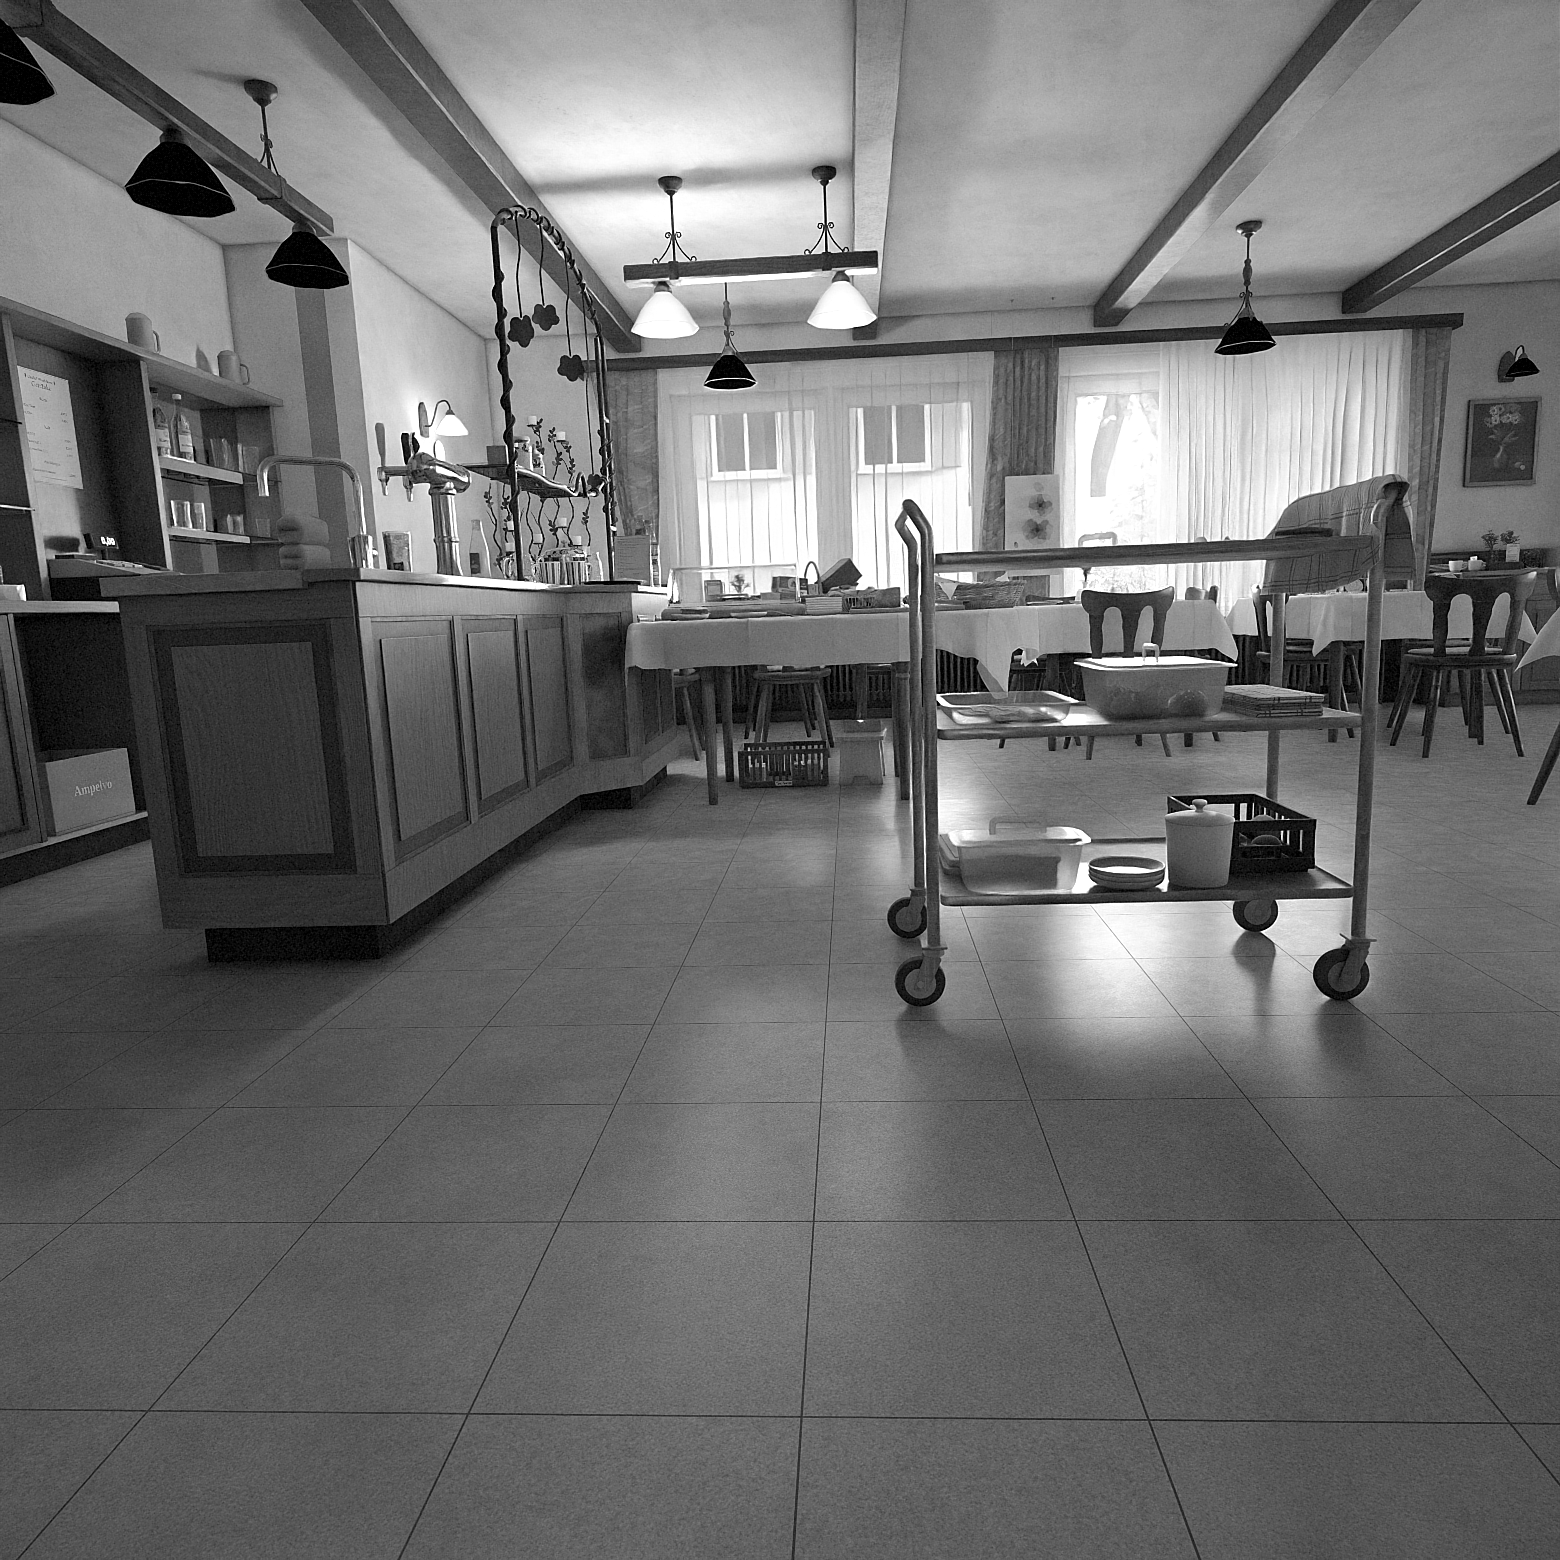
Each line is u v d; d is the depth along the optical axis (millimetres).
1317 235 5761
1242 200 5208
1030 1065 1770
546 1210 1390
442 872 2711
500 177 4290
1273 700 2019
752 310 6773
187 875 2407
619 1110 1665
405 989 2259
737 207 5048
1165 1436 976
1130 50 3743
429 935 2646
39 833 3420
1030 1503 909
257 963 2475
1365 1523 877
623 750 4202
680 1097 1702
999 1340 1112
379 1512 926
